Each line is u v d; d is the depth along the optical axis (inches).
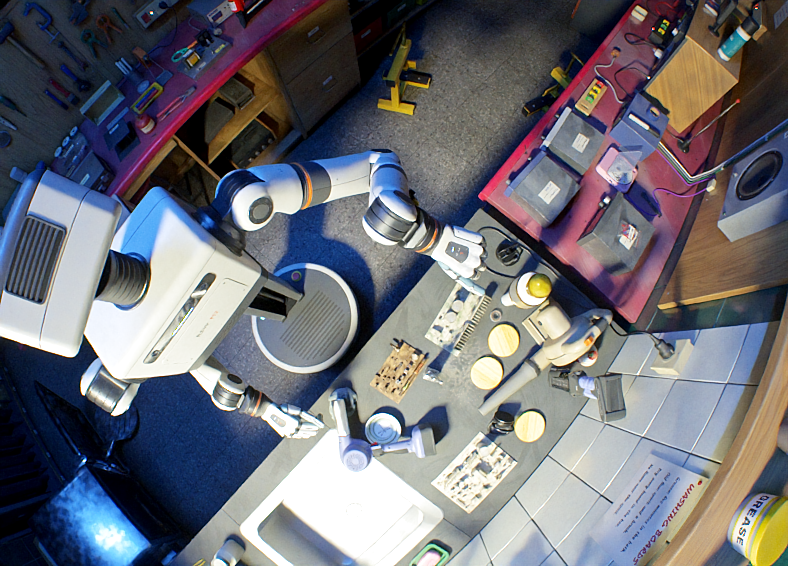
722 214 24.42
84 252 11.20
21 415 67.40
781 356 9.28
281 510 39.50
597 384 22.84
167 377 70.79
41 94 36.42
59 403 56.48
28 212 9.31
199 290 19.66
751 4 36.78
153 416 69.10
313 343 60.66
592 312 31.38
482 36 84.83
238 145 77.08
